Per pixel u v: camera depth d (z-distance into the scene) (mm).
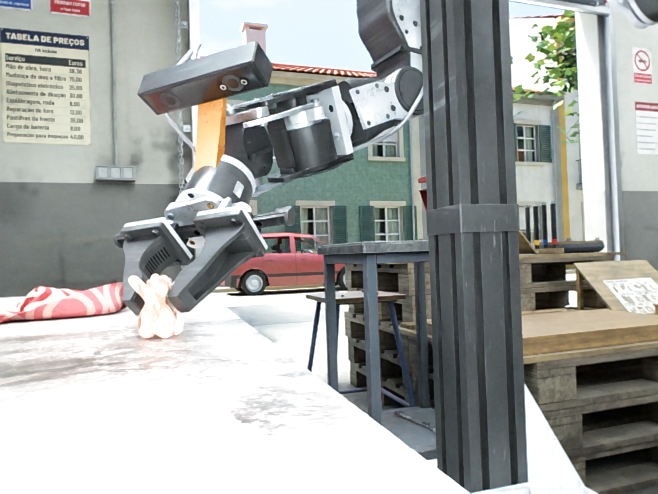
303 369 247
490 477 447
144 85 459
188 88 443
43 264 2621
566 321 1792
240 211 375
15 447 154
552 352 1521
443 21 469
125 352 310
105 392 216
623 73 3940
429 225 498
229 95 446
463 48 452
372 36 618
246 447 148
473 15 457
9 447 154
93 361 285
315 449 144
